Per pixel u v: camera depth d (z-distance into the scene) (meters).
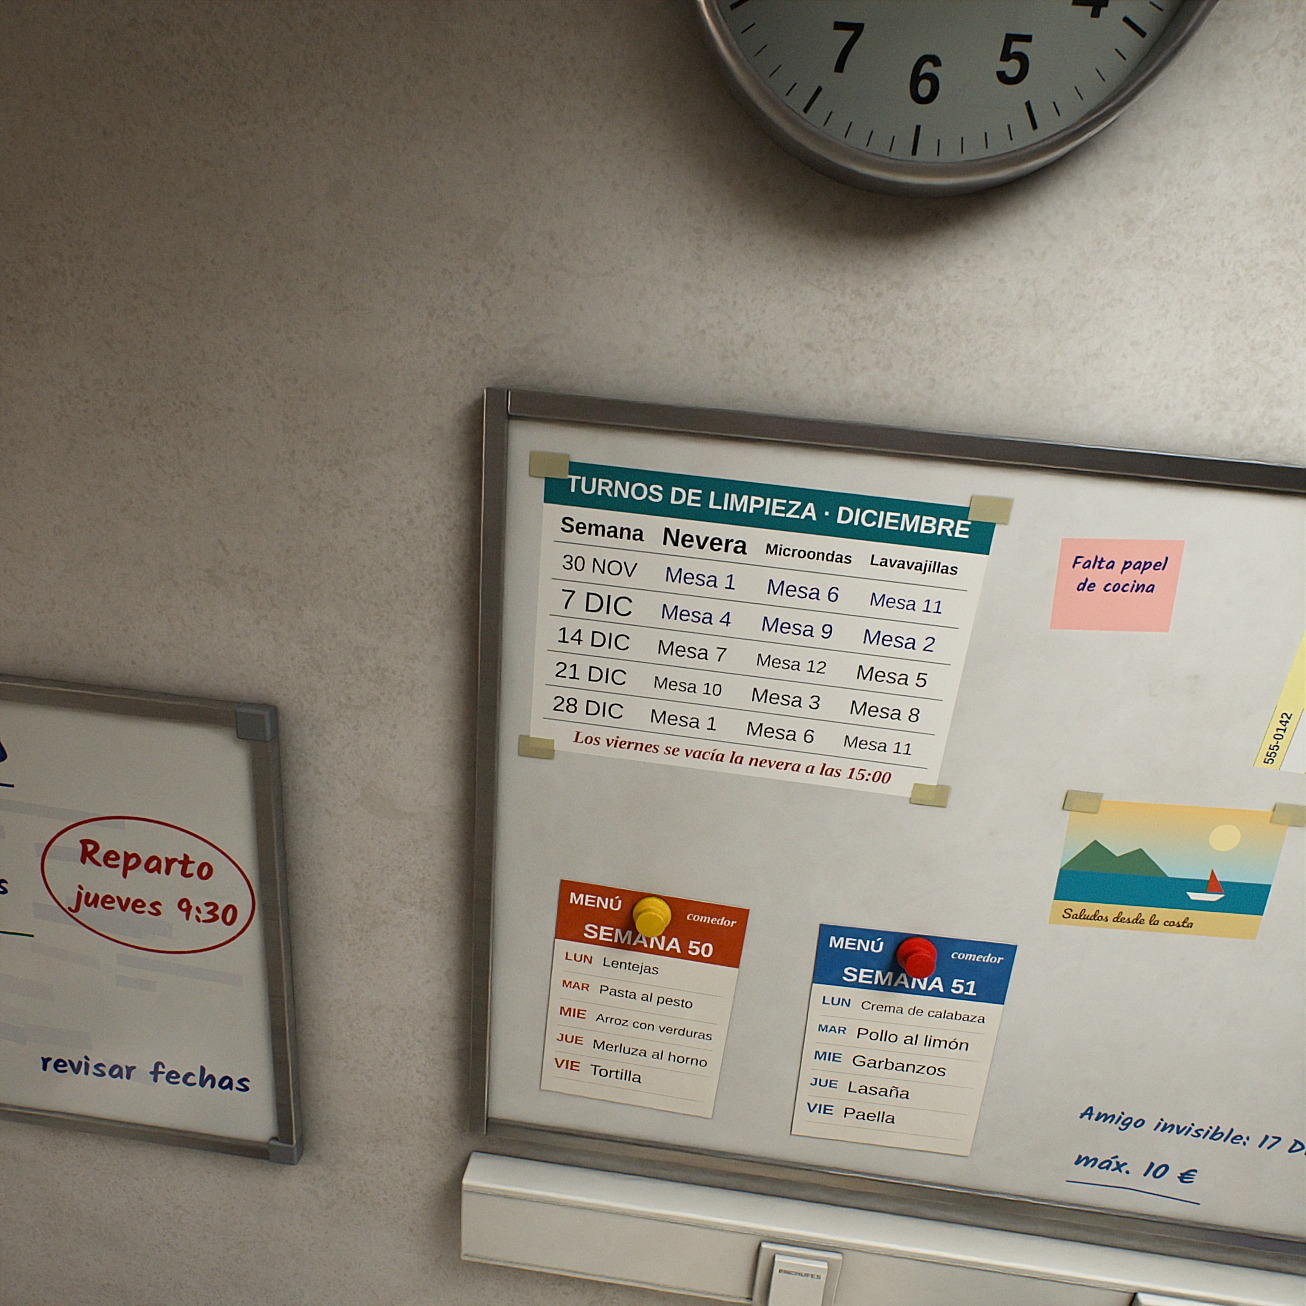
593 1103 0.697
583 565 0.556
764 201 0.492
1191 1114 0.647
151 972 0.698
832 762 0.584
